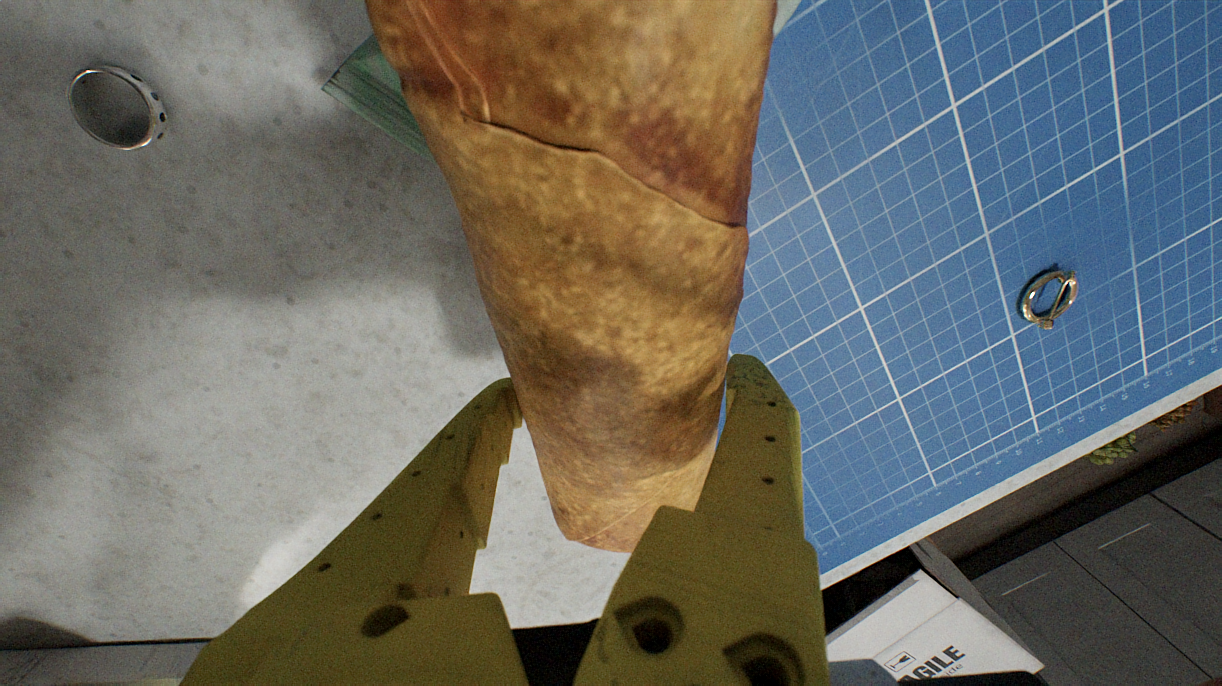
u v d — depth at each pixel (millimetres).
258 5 132
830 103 157
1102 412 231
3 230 147
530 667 51
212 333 167
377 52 124
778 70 152
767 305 185
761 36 53
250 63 137
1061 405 226
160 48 133
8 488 182
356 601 63
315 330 171
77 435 177
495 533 220
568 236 59
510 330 78
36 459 179
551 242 60
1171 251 197
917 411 217
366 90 131
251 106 141
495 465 105
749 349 193
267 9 132
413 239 162
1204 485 1481
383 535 76
